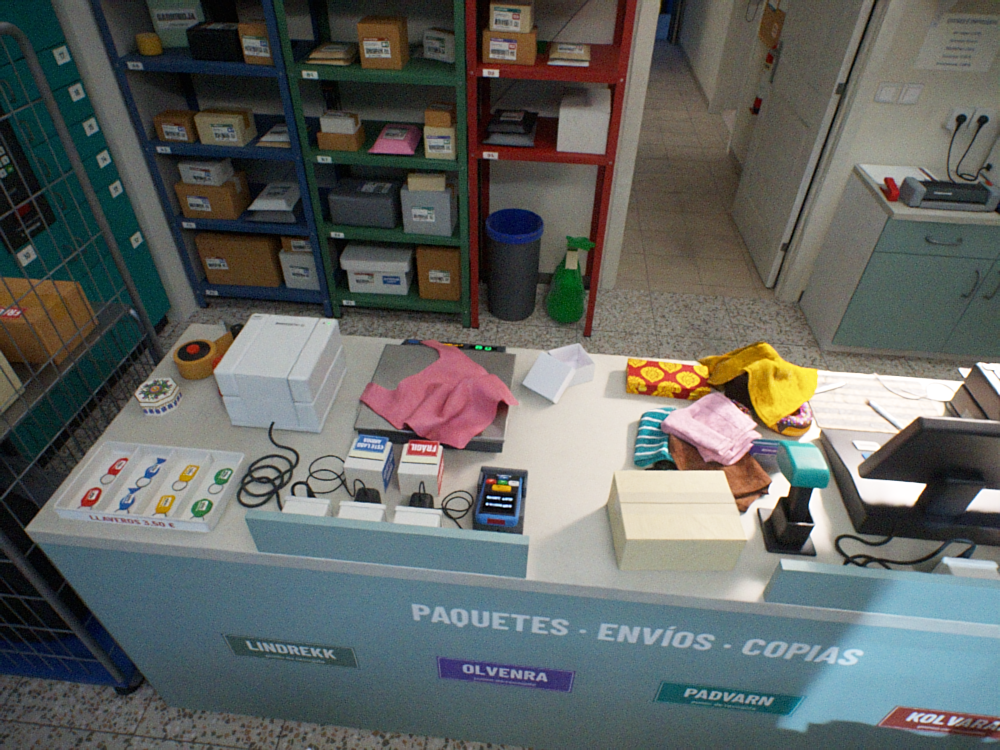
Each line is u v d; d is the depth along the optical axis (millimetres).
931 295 2756
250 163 3185
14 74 2083
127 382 2785
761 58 4342
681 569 1117
